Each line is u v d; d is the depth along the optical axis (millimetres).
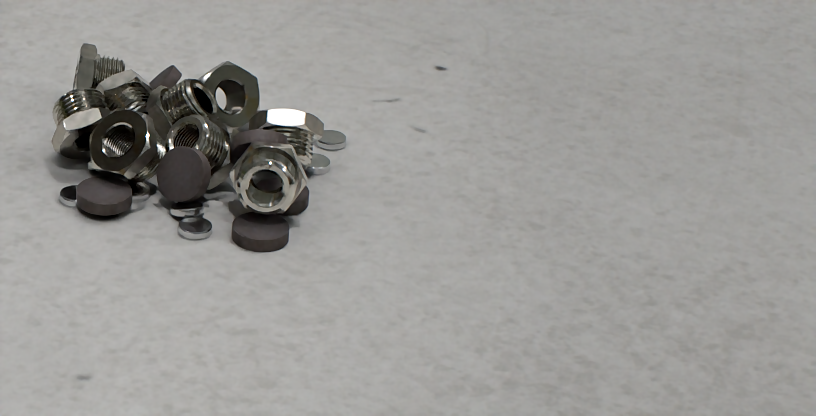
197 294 625
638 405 569
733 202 678
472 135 723
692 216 669
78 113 687
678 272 636
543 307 617
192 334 604
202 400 573
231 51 790
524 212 672
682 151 712
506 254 647
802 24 815
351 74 771
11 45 796
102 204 662
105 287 629
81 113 687
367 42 798
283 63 780
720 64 779
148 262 643
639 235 657
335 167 701
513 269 638
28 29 810
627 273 635
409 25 813
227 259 644
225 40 800
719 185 689
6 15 823
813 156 708
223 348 597
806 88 759
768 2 835
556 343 599
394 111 741
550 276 634
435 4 833
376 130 727
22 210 674
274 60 782
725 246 651
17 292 626
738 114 739
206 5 832
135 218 669
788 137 722
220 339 602
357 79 766
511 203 677
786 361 589
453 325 608
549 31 808
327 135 717
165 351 596
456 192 684
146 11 826
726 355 592
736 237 656
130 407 570
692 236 657
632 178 693
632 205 676
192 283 631
